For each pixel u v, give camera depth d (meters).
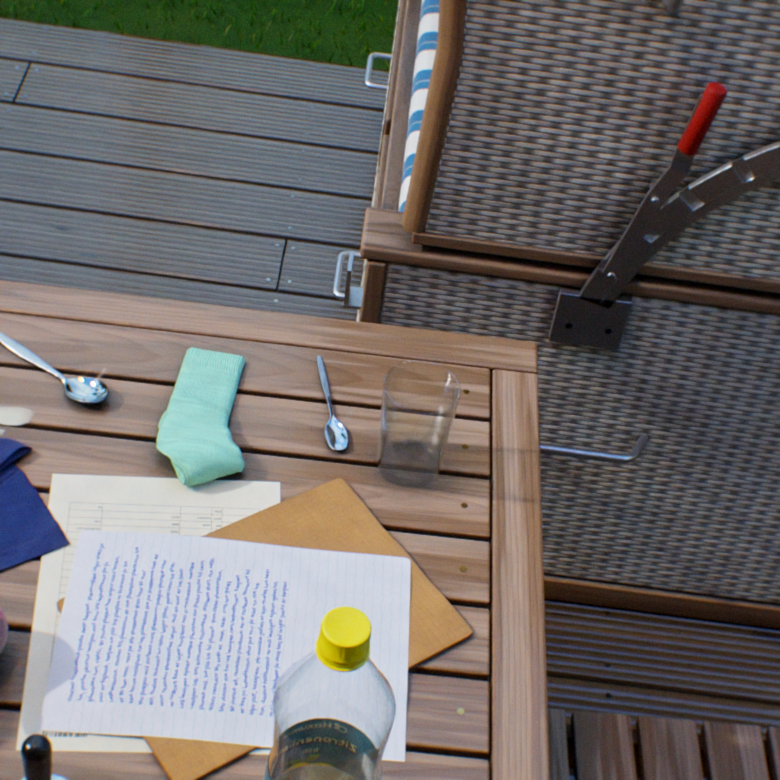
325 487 1.493
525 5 1.707
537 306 1.992
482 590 1.436
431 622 1.397
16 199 2.910
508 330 2.023
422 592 1.420
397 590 1.416
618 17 1.710
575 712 1.703
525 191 1.877
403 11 2.800
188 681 1.321
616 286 1.942
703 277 1.943
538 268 1.951
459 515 1.497
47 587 1.382
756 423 2.106
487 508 1.508
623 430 2.132
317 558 1.432
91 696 1.303
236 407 1.564
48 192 2.934
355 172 3.087
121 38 3.326
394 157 2.392
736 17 1.700
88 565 1.395
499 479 1.537
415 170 1.876
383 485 1.513
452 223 1.917
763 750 1.697
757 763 1.684
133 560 1.403
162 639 1.348
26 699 1.299
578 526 2.270
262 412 1.564
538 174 1.859
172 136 3.104
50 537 1.418
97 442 1.510
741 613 2.372
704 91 1.719
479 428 1.583
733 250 1.916
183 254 2.856
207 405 1.540
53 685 1.308
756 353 2.021
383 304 2.007
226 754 1.279
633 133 1.810
